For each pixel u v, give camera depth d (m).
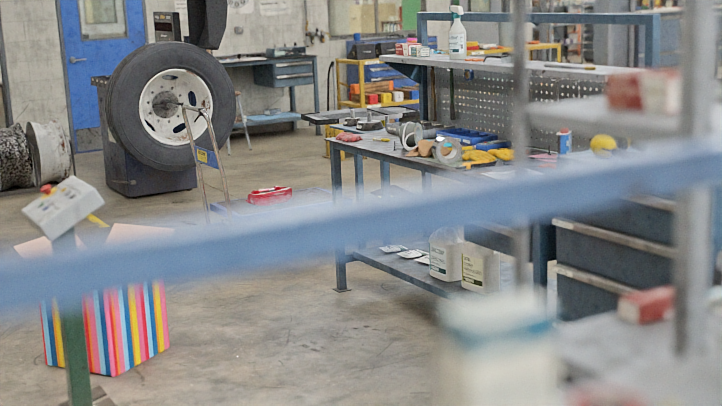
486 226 0.917
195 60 7.867
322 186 8.523
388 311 5.233
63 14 10.474
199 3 8.189
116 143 8.412
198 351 4.779
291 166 9.524
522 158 1.842
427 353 4.624
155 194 8.495
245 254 0.804
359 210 0.849
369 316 5.168
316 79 11.275
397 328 4.972
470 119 5.336
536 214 0.943
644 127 1.573
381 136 5.435
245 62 10.831
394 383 4.298
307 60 11.185
